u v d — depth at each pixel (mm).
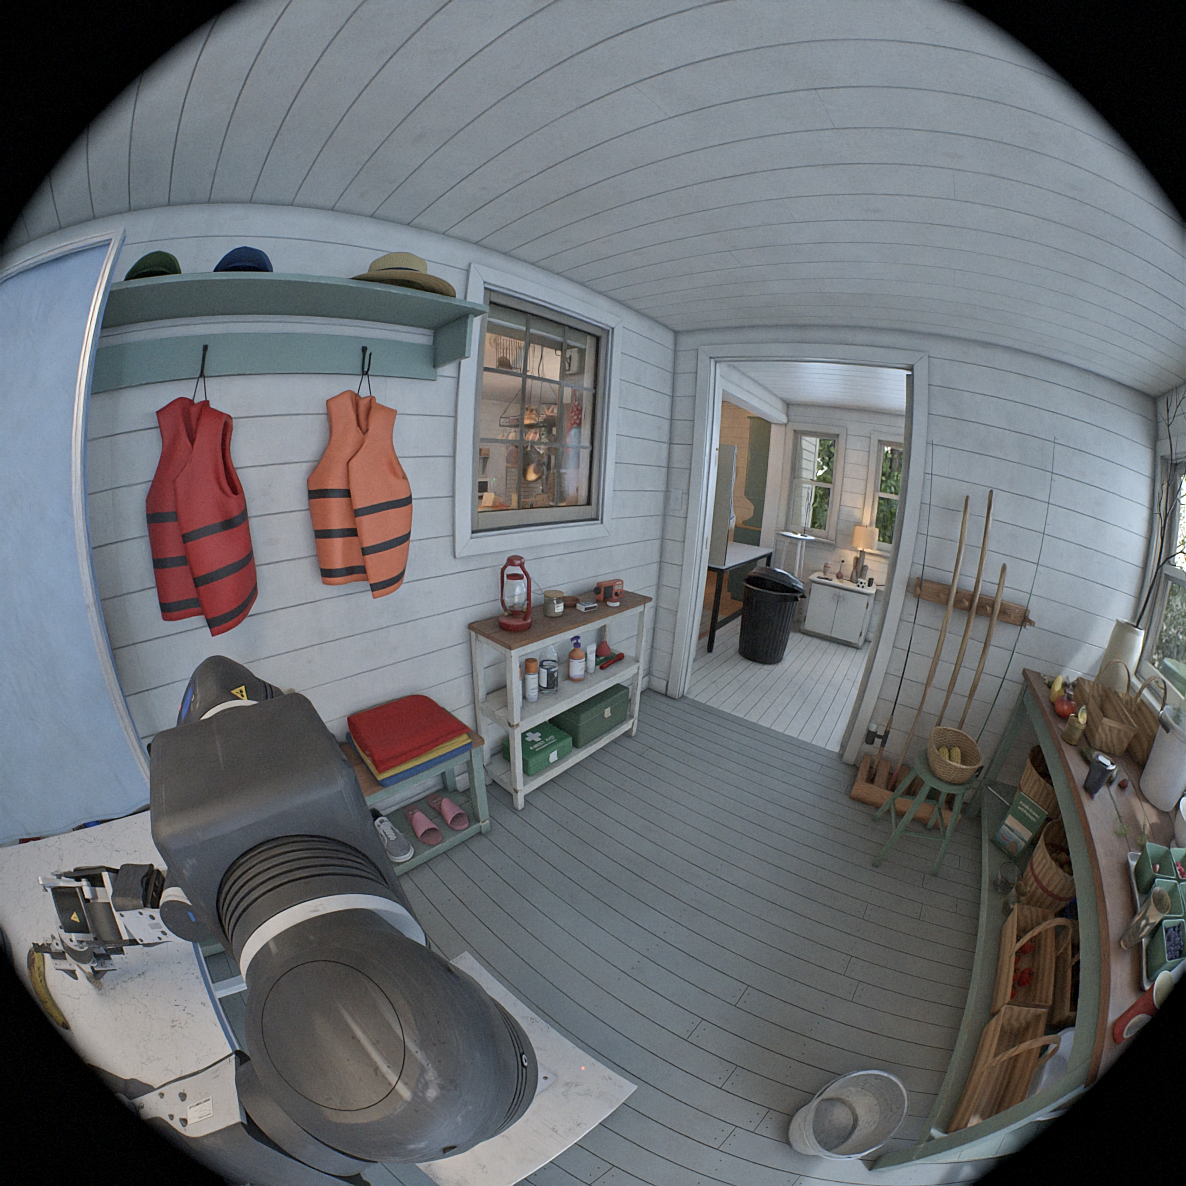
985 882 891
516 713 1562
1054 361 954
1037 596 1269
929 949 860
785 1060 629
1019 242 470
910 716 1774
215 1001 209
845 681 2972
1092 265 311
